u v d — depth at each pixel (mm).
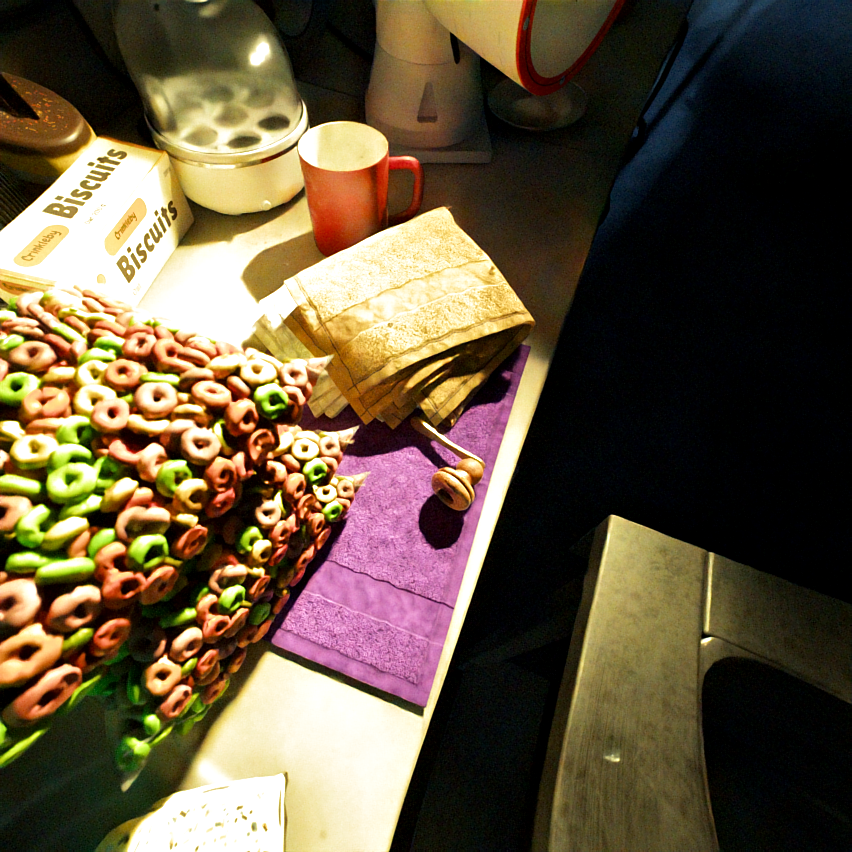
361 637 291
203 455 167
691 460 1387
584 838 251
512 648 636
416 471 349
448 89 515
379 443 361
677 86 2443
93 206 397
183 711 199
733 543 1261
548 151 579
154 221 439
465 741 837
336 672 285
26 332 195
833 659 298
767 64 2433
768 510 1312
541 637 520
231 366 183
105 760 264
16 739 141
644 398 1499
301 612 298
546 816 260
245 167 447
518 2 363
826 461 1392
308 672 285
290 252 478
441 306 345
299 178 491
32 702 139
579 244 491
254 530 215
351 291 344
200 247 480
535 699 871
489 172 555
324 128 424
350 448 359
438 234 365
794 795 485
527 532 1267
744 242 1883
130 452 166
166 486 162
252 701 277
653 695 282
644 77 654
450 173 553
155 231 443
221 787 238
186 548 168
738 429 1444
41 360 186
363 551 318
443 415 357
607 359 1579
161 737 191
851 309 1686
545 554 1238
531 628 509
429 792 800
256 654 289
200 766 261
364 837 248
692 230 1927
